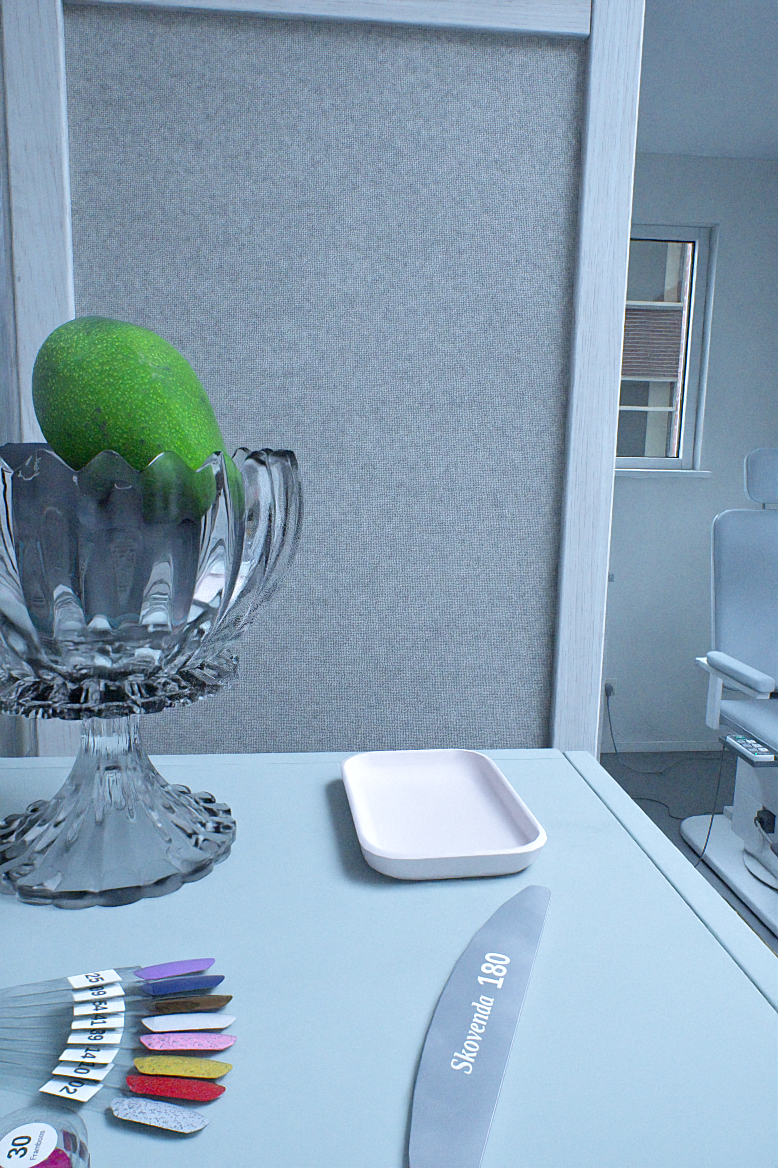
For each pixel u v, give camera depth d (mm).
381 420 653
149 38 594
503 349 654
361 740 695
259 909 362
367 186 624
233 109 606
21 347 611
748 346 3547
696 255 3537
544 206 639
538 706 705
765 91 2768
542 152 633
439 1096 256
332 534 664
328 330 638
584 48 623
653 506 3621
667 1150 243
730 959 334
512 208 637
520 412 663
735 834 2907
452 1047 277
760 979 324
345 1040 284
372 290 637
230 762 524
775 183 3447
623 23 616
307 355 640
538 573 686
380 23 604
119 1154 238
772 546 2734
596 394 659
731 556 2724
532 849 388
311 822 445
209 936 342
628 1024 295
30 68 582
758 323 3535
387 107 617
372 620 679
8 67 581
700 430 3606
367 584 674
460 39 614
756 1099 263
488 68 619
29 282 605
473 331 649
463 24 606
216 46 599
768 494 2755
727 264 3482
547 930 351
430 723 698
